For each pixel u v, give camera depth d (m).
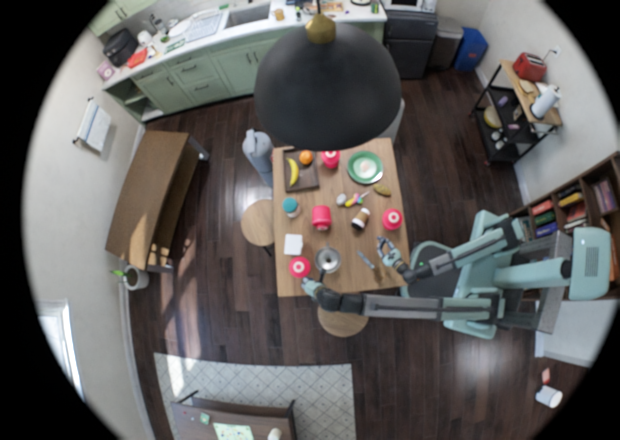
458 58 2.398
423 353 1.912
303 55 0.376
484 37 2.153
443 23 2.012
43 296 1.078
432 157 2.316
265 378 1.932
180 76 2.056
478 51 2.194
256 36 1.800
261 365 1.968
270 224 1.784
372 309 0.815
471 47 2.154
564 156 1.474
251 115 2.549
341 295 0.849
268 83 0.417
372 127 0.449
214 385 1.923
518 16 1.457
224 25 1.786
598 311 1.069
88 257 1.709
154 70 1.872
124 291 2.142
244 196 2.336
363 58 0.384
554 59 1.261
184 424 1.447
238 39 1.788
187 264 2.217
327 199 1.482
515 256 1.109
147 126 2.665
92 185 1.824
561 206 1.370
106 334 1.726
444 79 2.541
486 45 2.076
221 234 2.265
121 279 2.133
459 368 1.843
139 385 1.914
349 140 0.456
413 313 0.855
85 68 1.480
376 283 1.357
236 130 2.517
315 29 0.342
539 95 1.383
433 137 2.366
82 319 1.468
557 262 0.654
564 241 0.802
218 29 1.764
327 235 1.434
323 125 0.424
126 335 2.001
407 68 2.359
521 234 0.962
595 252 0.464
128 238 1.849
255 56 1.977
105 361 1.587
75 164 1.577
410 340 1.950
